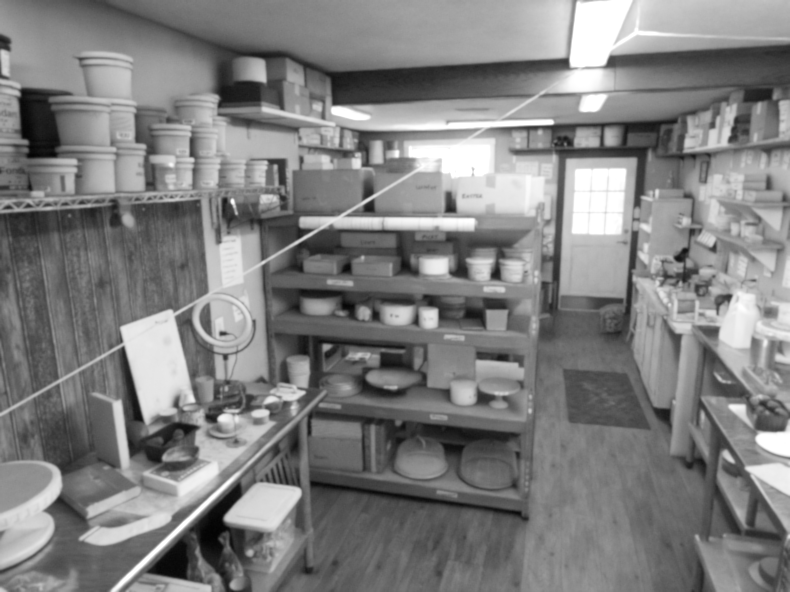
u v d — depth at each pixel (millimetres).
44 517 1549
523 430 2928
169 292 2380
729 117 3993
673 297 3731
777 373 2582
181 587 1844
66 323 1881
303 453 2493
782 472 1718
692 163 6299
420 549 2802
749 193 3814
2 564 1377
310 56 2878
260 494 2468
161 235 2314
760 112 3381
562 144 7247
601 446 3842
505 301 3275
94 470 1773
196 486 1745
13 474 1517
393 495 3277
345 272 3176
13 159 1478
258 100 2568
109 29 2002
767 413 1996
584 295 7583
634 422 4195
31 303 1751
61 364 1870
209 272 2660
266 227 3068
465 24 2292
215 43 2578
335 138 6811
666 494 3261
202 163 2024
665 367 4148
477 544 2836
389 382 3162
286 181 2920
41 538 1464
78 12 1871
